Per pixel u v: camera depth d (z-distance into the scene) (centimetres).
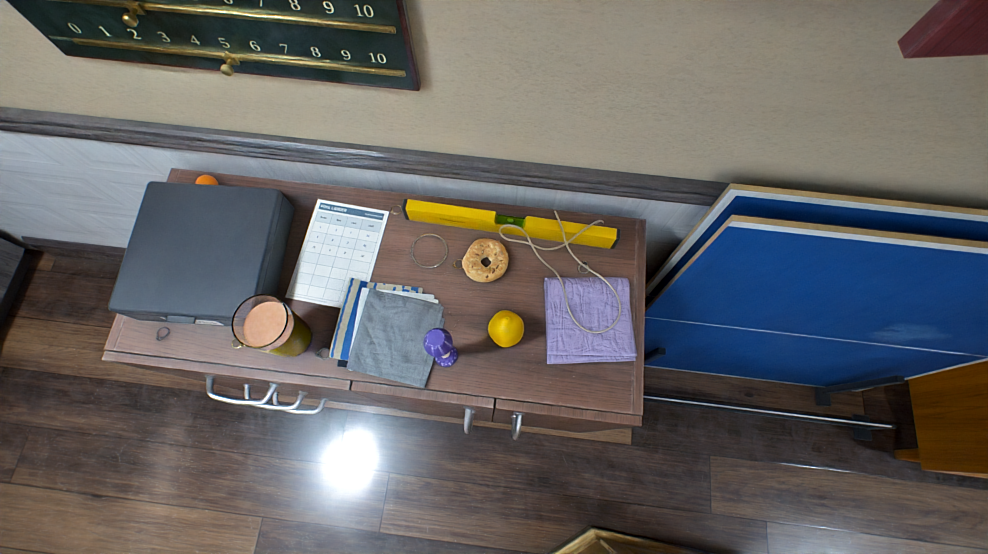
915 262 86.0
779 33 58.1
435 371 90.6
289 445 167.6
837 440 168.5
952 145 72.8
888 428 159.7
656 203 99.4
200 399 172.3
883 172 80.9
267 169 105.5
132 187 123.0
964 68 59.7
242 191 93.2
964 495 163.1
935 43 37.8
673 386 174.2
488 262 97.5
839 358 140.1
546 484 163.8
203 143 94.2
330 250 98.2
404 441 168.1
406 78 70.6
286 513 160.8
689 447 167.7
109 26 67.8
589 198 100.8
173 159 106.3
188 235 90.3
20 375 174.8
